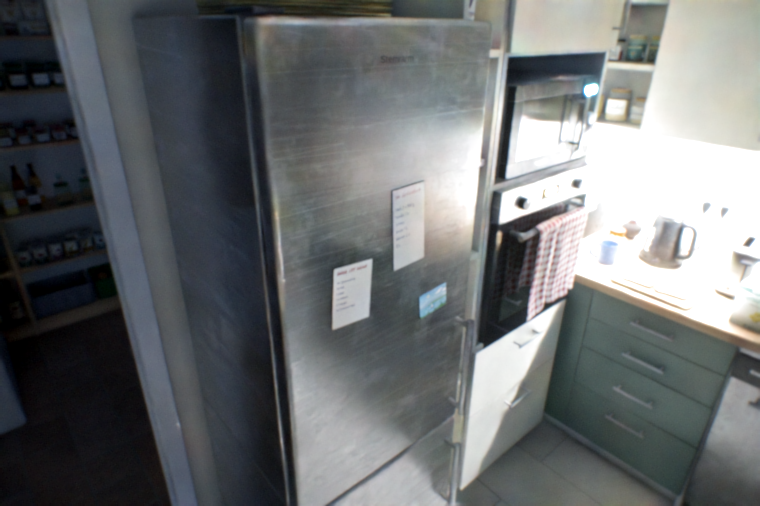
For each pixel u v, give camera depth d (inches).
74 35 45.01
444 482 66.90
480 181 57.59
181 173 47.70
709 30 66.78
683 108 71.67
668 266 80.90
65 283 134.19
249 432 53.86
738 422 67.61
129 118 50.69
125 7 47.28
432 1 48.23
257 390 47.86
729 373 67.96
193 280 54.55
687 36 68.89
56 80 110.34
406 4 50.89
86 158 51.02
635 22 85.14
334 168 36.92
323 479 48.74
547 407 93.90
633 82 88.01
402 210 43.16
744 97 65.82
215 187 41.80
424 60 39.29
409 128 40.67
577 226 67.59
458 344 57.31
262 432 50.27
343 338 43.84
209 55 35.63
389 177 41.01
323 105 34.46
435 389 57.24
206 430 70.62
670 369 73.42
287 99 32.48
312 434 45.38
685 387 72.42
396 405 52.97
